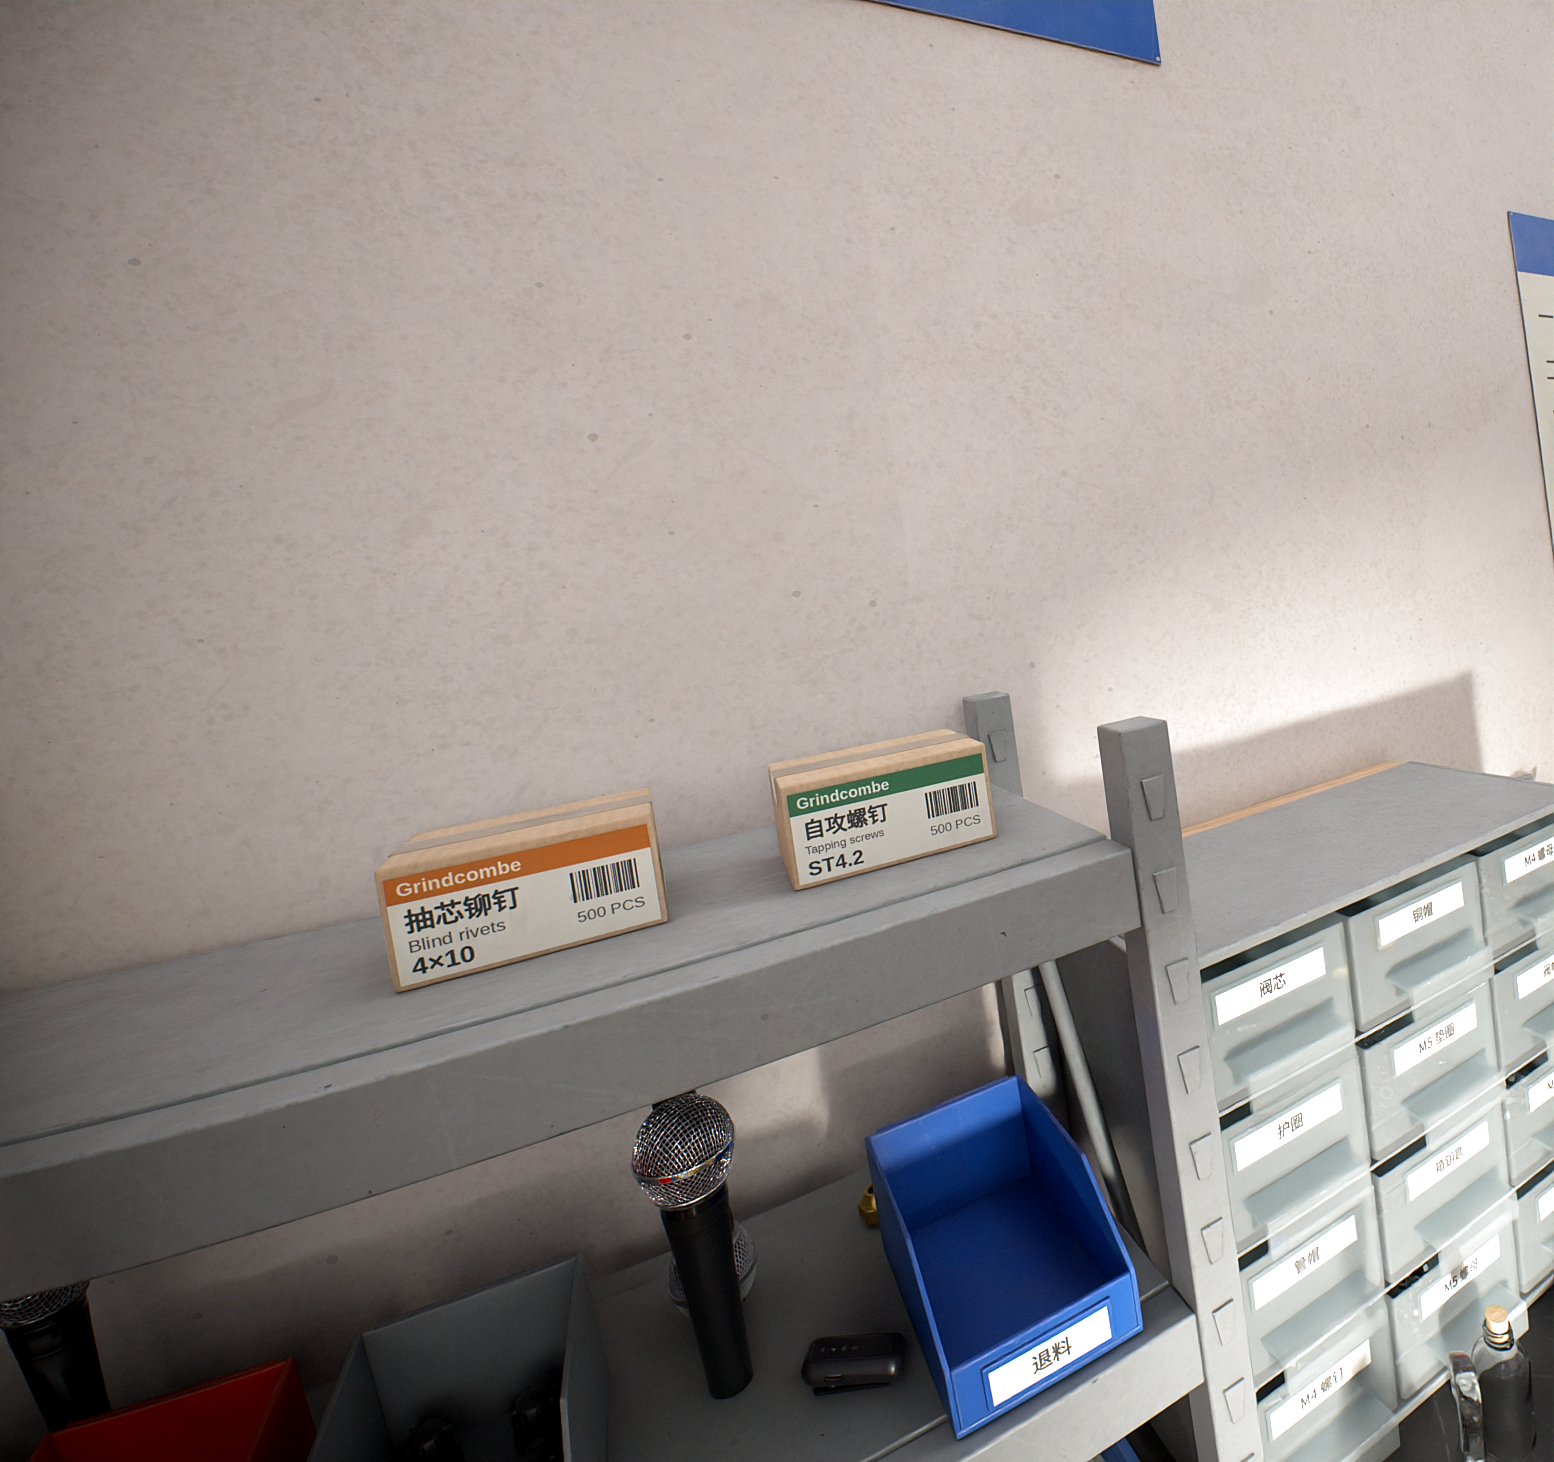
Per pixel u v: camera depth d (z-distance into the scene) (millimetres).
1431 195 1028
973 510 699
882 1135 509
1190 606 805
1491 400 1062
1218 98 862
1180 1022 440
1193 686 801
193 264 452
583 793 544
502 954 359
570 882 375
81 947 408
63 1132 242
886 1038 635
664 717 572
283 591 469
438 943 347
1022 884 403
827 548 636
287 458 473
